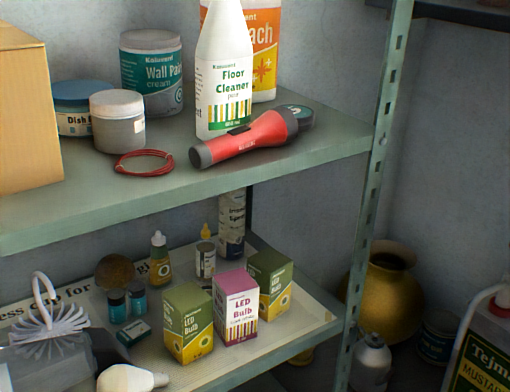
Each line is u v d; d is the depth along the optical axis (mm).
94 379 849
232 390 1332
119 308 967
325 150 783
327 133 830
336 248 1604
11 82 579
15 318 992
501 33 1256
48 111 616
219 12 707
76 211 599
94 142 750
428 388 1435
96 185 656
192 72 1072
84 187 650
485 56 1302
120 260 1036
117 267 1025
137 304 990
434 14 1106
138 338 942
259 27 884
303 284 1103
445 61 1394
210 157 691
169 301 871
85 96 769
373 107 1433
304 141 799
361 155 1489
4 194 623
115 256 1042
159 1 973
